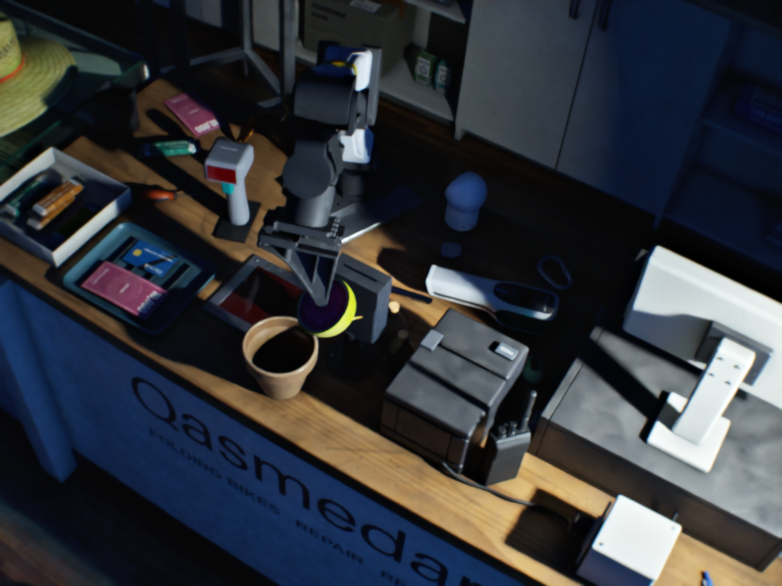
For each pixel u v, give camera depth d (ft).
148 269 5.168
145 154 5.793
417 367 4.439
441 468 4.527
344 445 4.572
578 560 4.159
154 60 10.540
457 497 4.427
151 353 4.842
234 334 4.968
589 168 10.129
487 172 10.651
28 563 7.145
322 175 3.509
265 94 11.305
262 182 5.754
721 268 9.941
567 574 4.194
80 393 6.572
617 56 9.012
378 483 4.447
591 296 5.337
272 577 6.919
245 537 6.638
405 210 5.637
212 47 11.896
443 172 10.593
